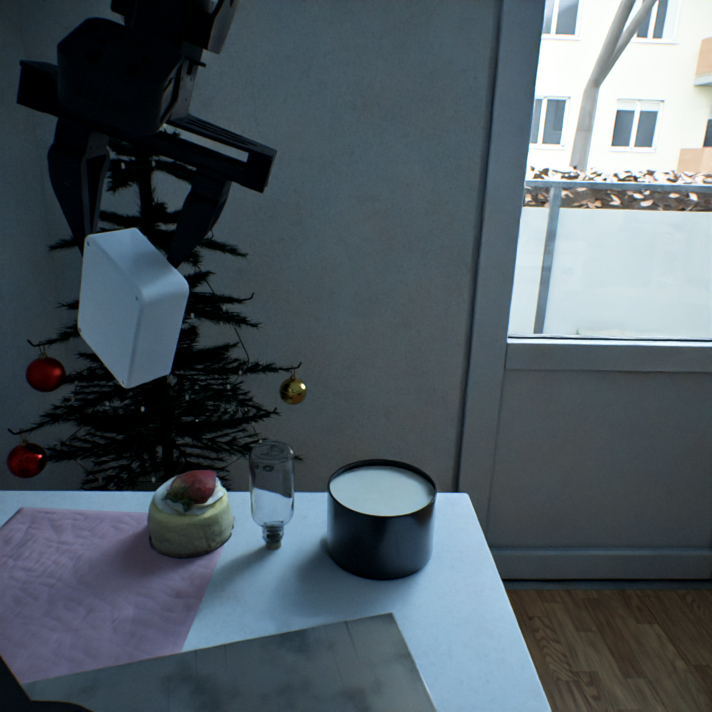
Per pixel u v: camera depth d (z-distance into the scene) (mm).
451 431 1351
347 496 533
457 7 1074
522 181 1273
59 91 269
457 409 1334
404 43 1089
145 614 467
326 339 1269
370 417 1332
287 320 1252
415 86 1114
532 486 1552
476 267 1352
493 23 1192
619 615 1512
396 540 499
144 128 277
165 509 533
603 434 1510
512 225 1302
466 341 1409
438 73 1108
